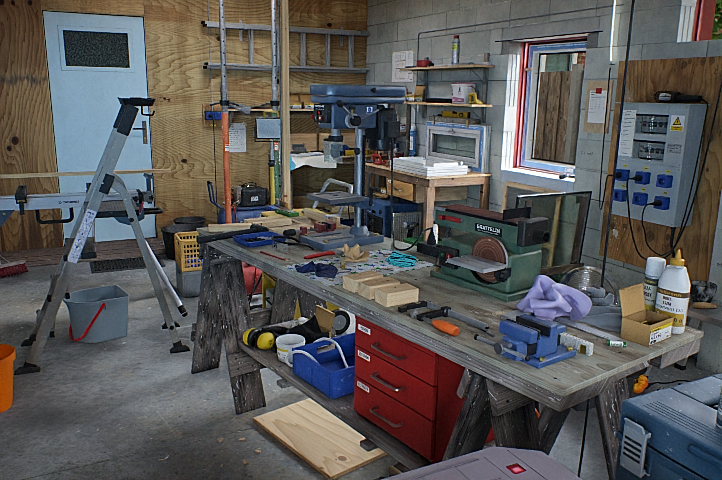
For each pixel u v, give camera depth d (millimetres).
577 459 2705
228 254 2838
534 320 1585
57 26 5745
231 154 6662
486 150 5289
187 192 6541
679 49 3683
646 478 1149
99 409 3063
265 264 2562
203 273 3158
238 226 3033
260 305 4547
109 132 6124
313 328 3112
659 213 3704
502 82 5094
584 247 4470
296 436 2816
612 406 1953
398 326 1916
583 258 4486
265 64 6623
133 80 6122
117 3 5890
